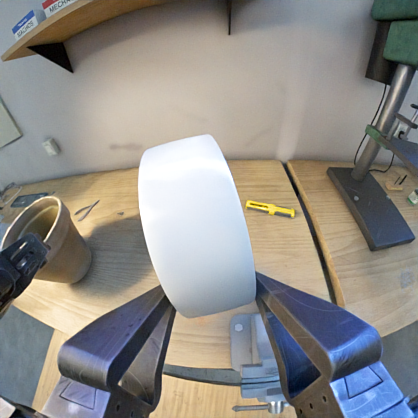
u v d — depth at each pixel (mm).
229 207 63
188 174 68
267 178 646
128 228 535
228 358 278
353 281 346
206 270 63
